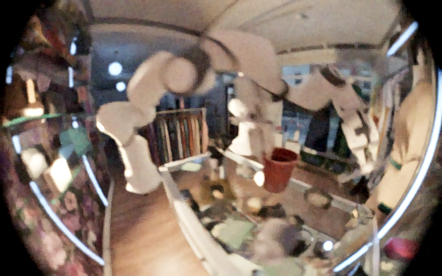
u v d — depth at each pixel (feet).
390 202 0.424
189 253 2.399
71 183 1.475
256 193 5.072
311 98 0.907
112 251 1.713
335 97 0.811
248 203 4.497
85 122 2.955
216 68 0.810
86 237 1.145
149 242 2.496
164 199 4.602
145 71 0.789
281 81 1.024
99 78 8.528
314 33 4.178
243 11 3.305
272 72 0.789
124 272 1.282
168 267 1.858
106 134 12.700
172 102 18.642
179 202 1.246
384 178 0.747
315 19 3.042
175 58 0.601
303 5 2.469
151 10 2.908
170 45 6.696
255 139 1.272
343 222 2.420
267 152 1.305
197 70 0.647
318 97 0.841
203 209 2.989
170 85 0.680
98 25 2.106
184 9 3.379
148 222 3.261
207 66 0.690
